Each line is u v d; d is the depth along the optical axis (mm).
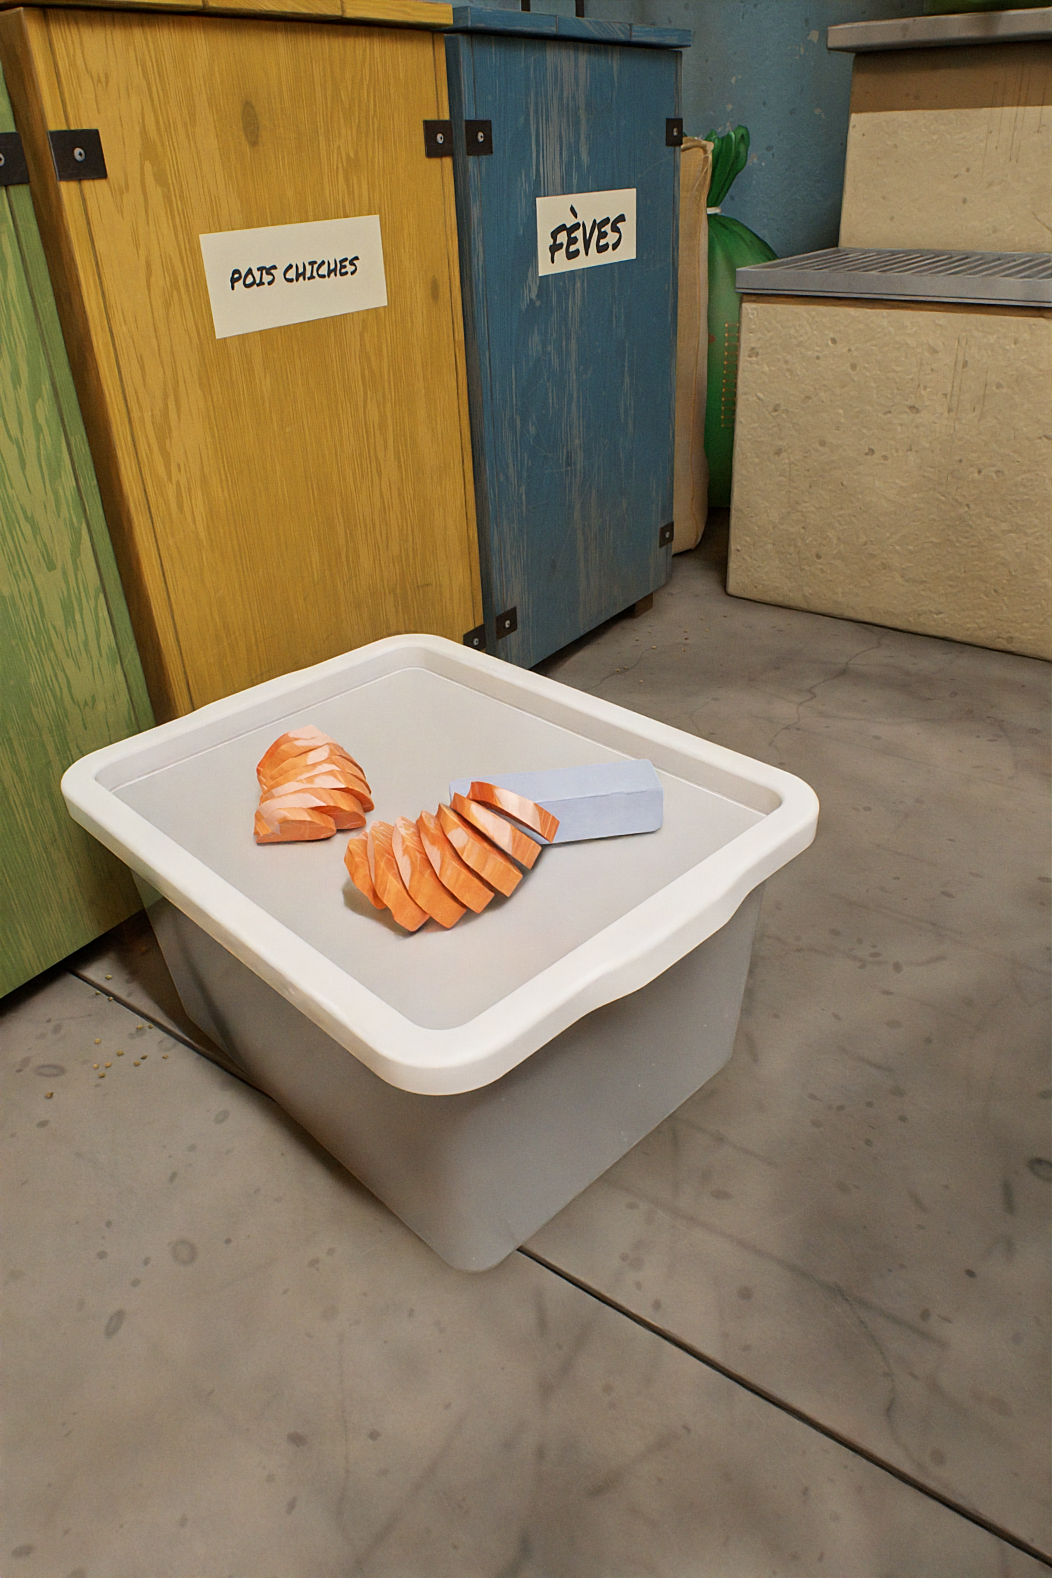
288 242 867
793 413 1428
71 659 813
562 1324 631
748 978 886
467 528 1159
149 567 847
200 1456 572
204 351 833
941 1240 667
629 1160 733
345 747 836
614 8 1921
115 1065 830
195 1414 592
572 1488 551
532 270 1127
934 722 1251
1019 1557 511
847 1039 821
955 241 1510
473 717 863
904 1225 678
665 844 698
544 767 792
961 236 1503
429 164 968
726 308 1825
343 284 925
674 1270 659
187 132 768
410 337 1010
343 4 831
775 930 938
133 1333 636
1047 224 1434
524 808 634
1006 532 1333
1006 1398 579
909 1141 735
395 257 966
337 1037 546
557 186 1122
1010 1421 568
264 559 940
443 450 1092
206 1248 686
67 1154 756
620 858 689
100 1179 736
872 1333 616
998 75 1390
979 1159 718
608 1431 576
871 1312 628
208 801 770
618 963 562
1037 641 1370
